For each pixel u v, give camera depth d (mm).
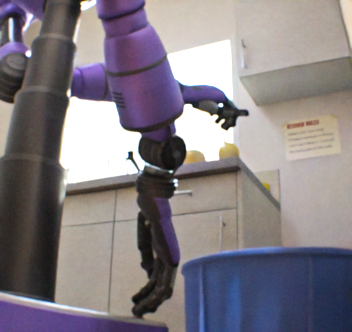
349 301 492
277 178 2272
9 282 883
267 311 480
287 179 2255
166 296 1030
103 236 1893
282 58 2158
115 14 837
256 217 1820
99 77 1351
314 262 492
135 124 931
